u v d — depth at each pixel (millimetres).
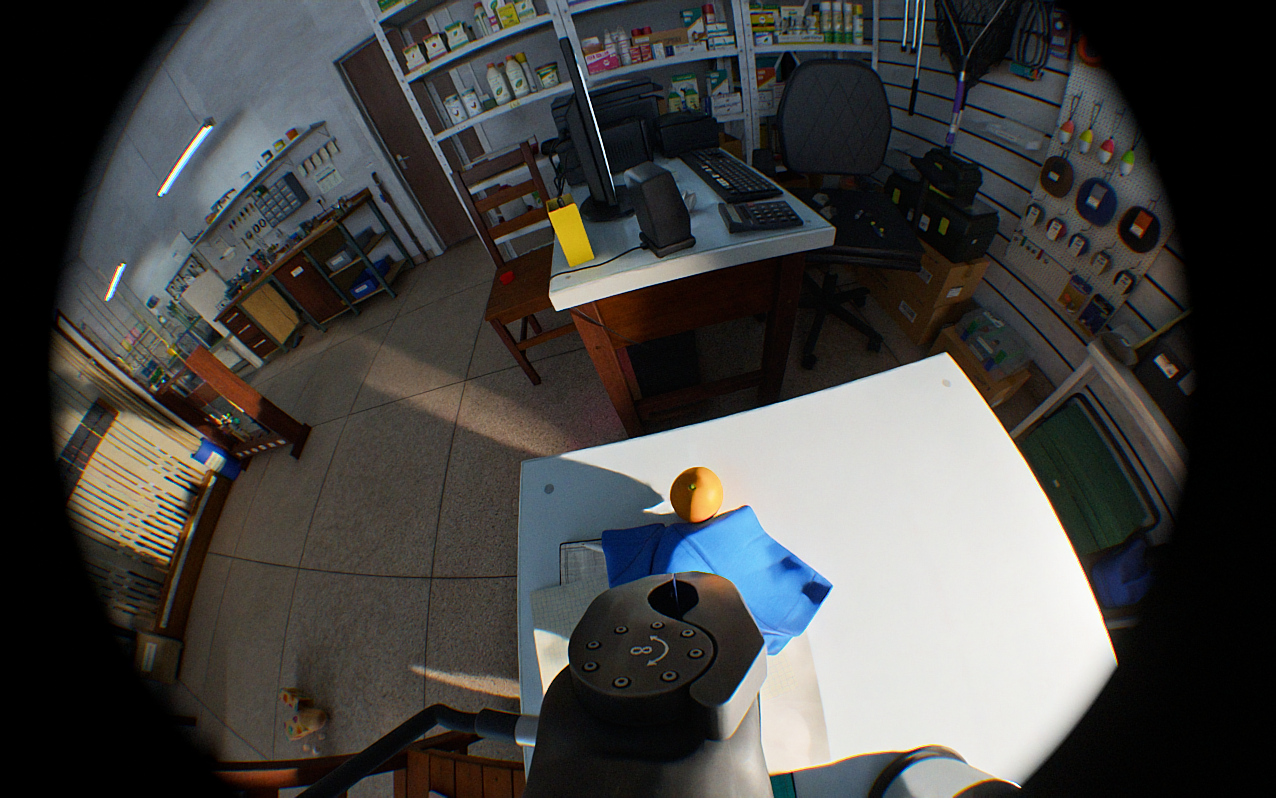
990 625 152
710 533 255
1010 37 394
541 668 232
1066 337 635
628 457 362
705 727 52
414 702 726
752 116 1295
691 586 130
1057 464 585
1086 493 463
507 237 1670
